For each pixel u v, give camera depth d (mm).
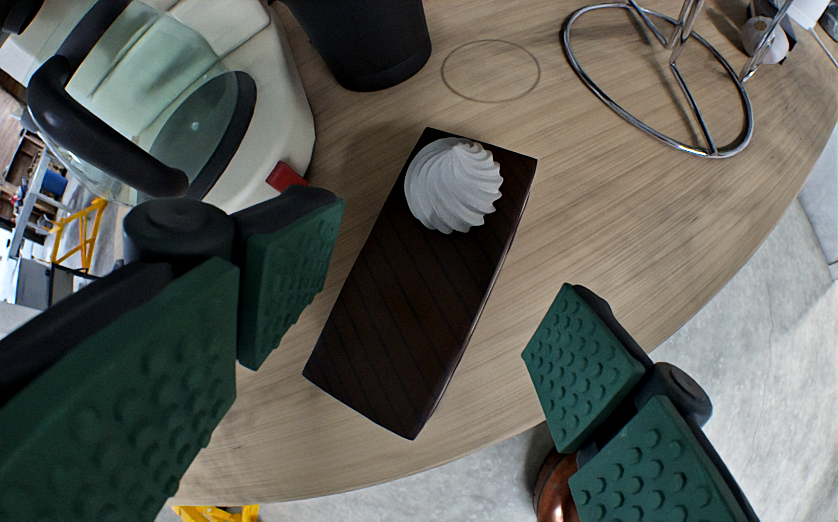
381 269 116
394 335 107
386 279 114
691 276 120
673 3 176
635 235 135
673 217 131
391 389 102
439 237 115
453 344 102
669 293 122
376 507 859
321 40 155
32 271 834
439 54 200
